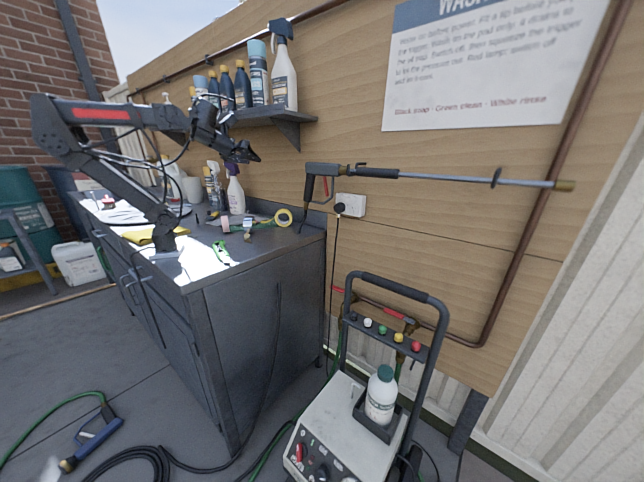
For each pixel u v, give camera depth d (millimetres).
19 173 1952
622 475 690
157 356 1373
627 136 432
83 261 2049
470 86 545
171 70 1359
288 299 911
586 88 427
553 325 679
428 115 617
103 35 2477
